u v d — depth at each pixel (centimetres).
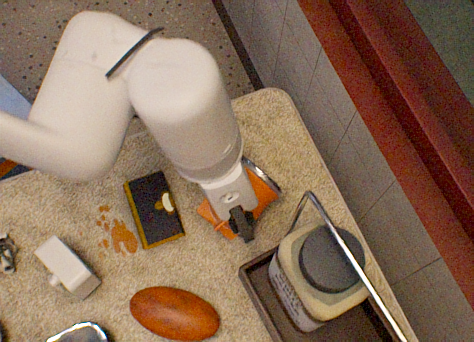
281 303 64.5
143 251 69.0
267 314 62.3
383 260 115.2
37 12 171.4
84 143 39.8
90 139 40.1
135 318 62.7
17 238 68.9
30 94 160.2
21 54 165.2
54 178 72.3
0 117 37.1
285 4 116.2
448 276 90.8
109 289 67.0
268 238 70.5
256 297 63.0
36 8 171.9
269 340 65.6
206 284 67.8
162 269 68.2
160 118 39.7
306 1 109.8
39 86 161.3
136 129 157.5
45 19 170.6
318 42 106.6
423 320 107.0
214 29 172.5
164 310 62.1
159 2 175.4
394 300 68.3
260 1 130.9
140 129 157.6
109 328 65.2
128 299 66.6
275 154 75.2
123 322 65.6
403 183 95.3
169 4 175.4
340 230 50.2
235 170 52.3
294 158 75.1
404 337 42.5
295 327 64.0
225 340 65.3
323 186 73.7
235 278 68.2
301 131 76.8
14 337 64.4
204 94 39.6
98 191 71.8
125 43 42.1
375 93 102.2
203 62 40.2
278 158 75.0
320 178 74.1
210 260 69.0
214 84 40.1
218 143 45.6
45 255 61.3
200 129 41.8
